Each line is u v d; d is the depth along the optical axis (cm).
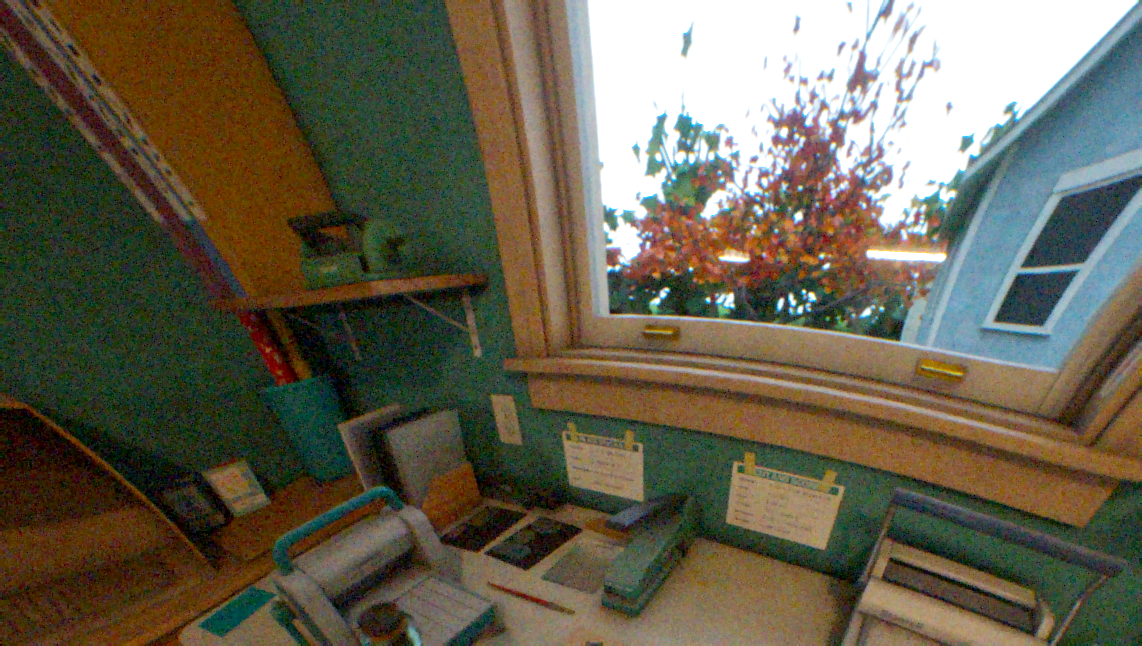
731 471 72.2
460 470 86.3
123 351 77.8
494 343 75.7
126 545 83.1
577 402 75.5
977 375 49.2
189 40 55.3
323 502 98.7
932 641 54.7
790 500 70.3
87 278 73.6
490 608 58.9
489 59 45.3
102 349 76.1
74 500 75.7
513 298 65.6
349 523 95.8
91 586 76.2
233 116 58.1
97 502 77.8
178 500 86.6
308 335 99.0
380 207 65.1
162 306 79.7
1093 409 41.9
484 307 70.9
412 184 59.9
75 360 74.5
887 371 55.0
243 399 95.7
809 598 69.7
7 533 72.3
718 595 70.3
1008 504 51.3
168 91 54.4
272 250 63.8
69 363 74.1
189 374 85.5
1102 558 39.9
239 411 96.0
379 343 89.3
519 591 71.6
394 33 49.5
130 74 52.7
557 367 69.3
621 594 64.7
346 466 112.4
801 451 63.7
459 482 87.4
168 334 81.3
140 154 56.7
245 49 58.4
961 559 61.4
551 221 57.6
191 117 55.7
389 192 62.5
